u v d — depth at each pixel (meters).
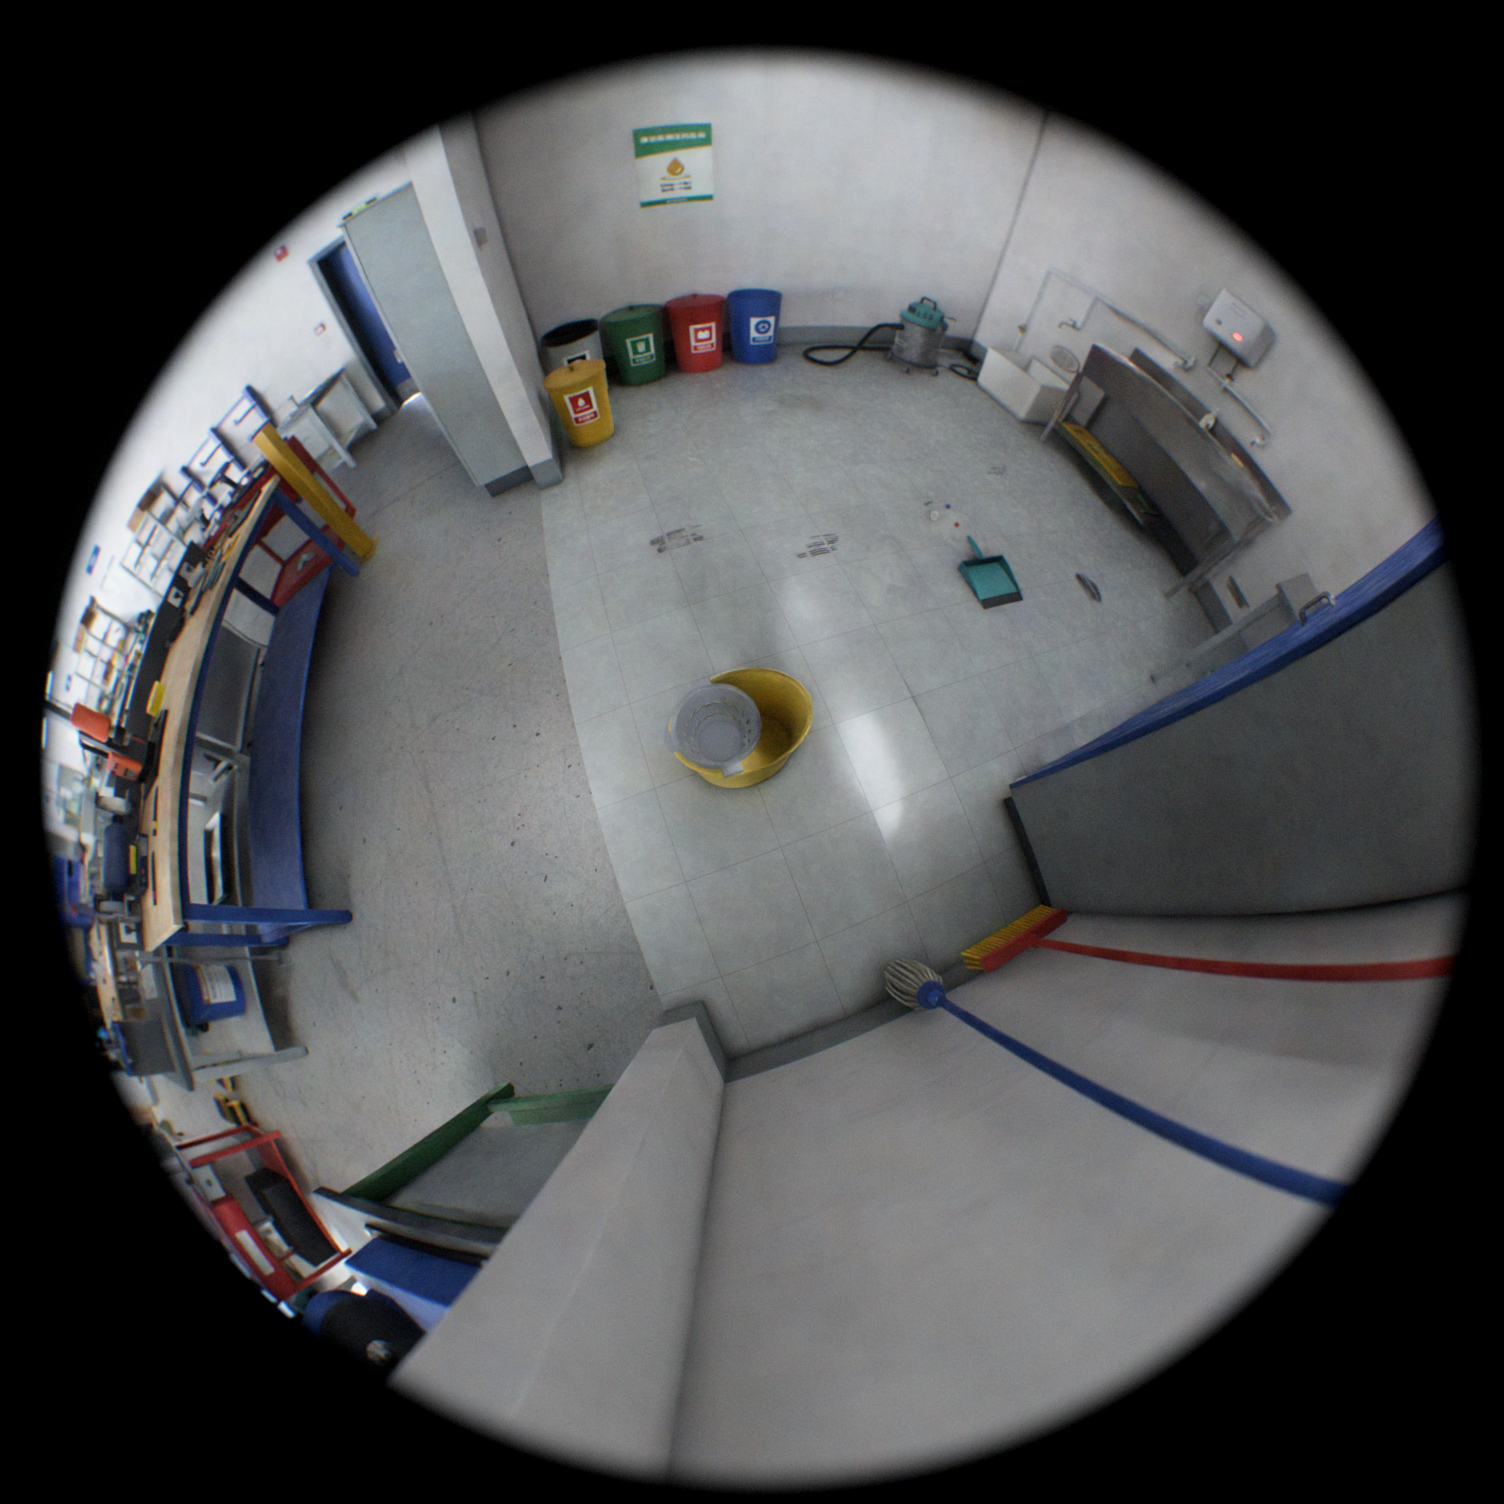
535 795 1.247
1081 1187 0.227
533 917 1.152
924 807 1.268
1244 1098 0.159
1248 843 0.427
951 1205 0.307
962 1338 0.102
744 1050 1.077
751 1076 0.917
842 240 1.225
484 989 1.082
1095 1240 0.144
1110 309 0.922
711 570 1.467
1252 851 0.418
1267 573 1.036
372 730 1.287
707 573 1.463
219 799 0.985
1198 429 0.969
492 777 1.257
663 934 1.158
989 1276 0.171
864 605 1.443
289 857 0.964
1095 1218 0.172
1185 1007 0.386
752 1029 1.094
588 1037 1.066
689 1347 0.150
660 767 1.279
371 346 1.310
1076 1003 0.614
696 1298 0.236
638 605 1.423
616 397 1.831
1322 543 0.572
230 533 0.594
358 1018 0.992
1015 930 0.928
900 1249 0.264
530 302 1.169
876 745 1.313
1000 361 1.705
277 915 0.720
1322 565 0.630
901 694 1.359
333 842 1.164
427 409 2.005
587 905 1.170
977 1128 0.437
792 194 0.852
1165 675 1.349
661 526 1.524
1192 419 0.964
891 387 1.918
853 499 1.590
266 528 0.881
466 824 1.214
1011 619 1.461
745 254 1.282
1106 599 1.535
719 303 1.449
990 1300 0.138
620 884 1.190
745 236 1.146
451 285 0.488
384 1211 0.231
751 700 1.031
